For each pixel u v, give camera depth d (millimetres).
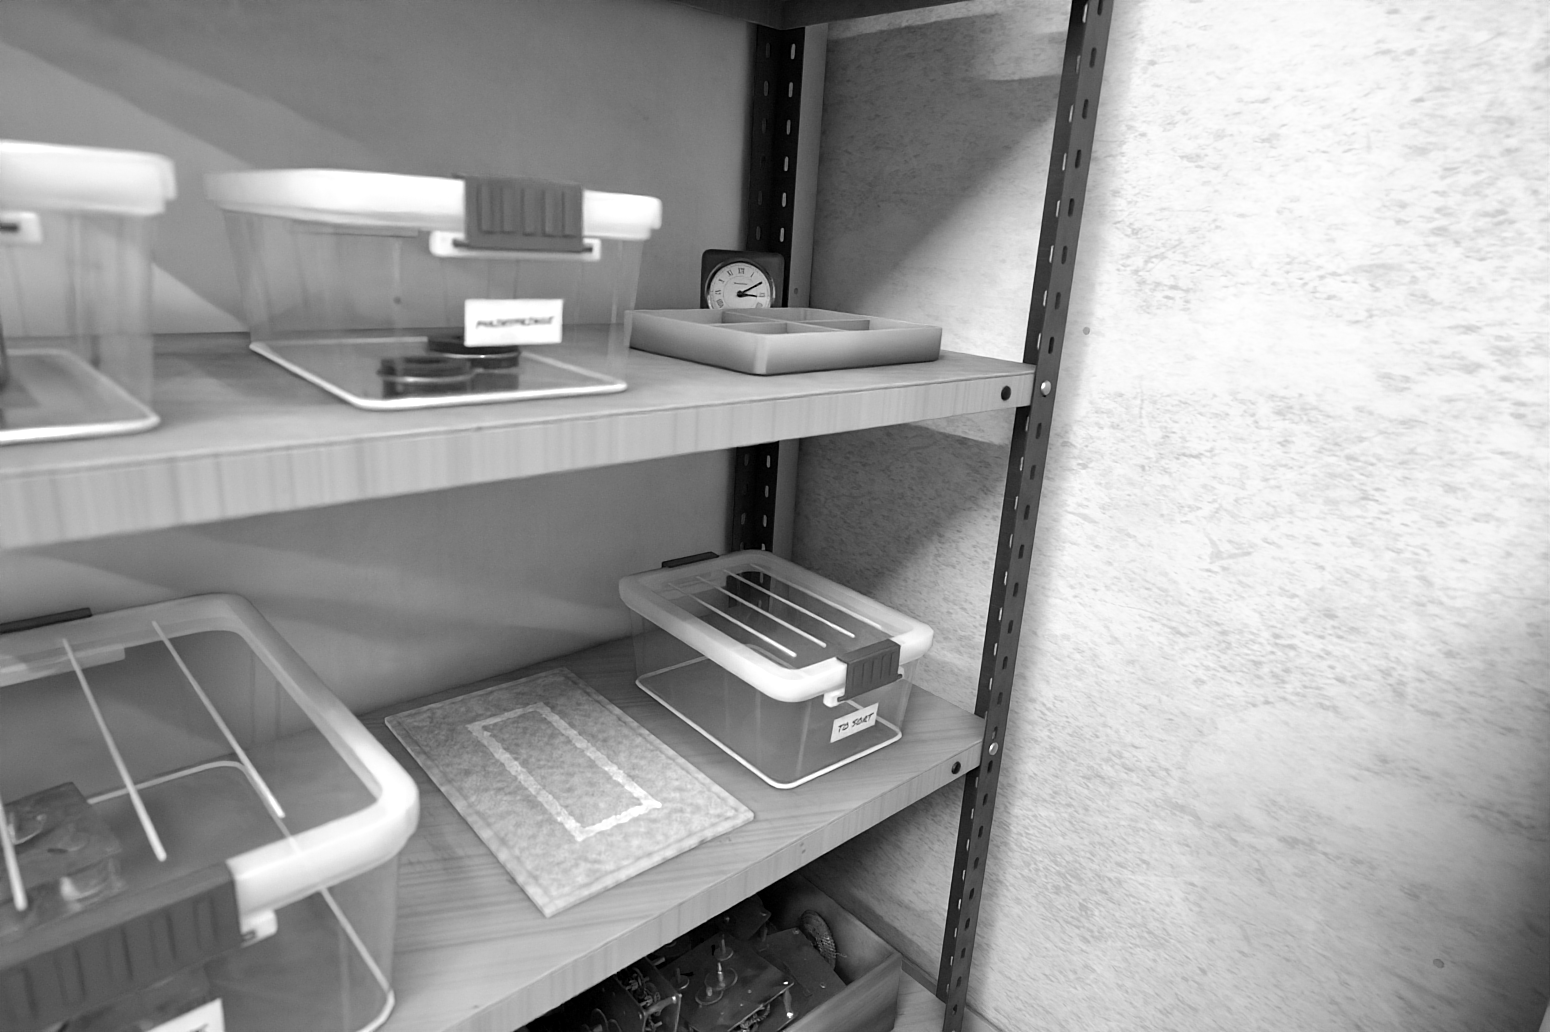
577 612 1014
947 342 990
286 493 404
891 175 1012
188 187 679
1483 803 692
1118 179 826
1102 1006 972
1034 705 978
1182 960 895
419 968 578
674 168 956
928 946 1150
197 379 521
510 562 942
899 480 1070
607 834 708
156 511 372
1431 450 683
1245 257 758
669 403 540
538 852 684
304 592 809
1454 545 681
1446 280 661
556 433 487
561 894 643
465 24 781
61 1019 393
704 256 885
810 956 994
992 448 968
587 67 864
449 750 805
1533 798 669
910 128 984
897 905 1180
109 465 358
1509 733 674
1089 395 878
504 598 947
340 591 831
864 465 1107
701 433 555
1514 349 638
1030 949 1031
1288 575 770
